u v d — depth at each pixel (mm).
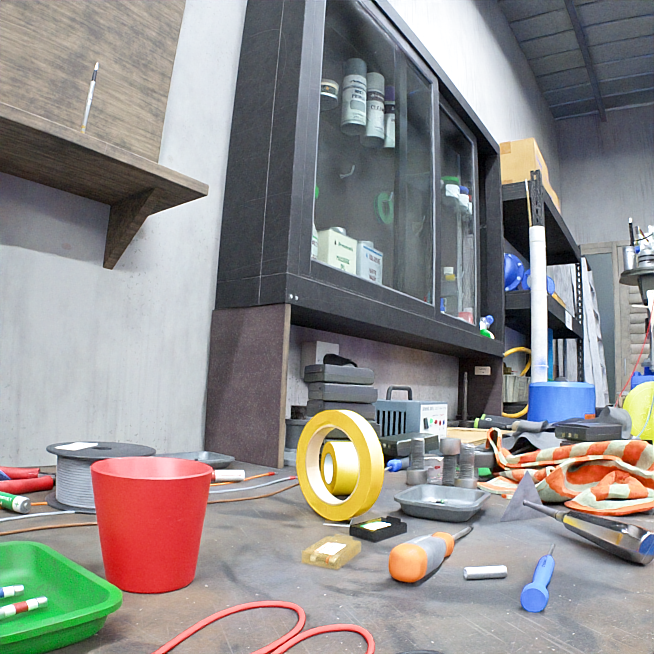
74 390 685
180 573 285
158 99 788
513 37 3178
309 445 507
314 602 282
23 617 216
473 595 294
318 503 487
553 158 4048
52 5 614
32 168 587
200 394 882
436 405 978
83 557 319
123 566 271
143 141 766
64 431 669
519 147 2012
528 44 3290
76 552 327
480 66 2397
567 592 291
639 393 1196
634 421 1196
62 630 192
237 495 563
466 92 2165
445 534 376
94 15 675
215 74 917
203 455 790
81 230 698
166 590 278
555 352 3633
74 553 324
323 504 482
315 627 249
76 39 654
